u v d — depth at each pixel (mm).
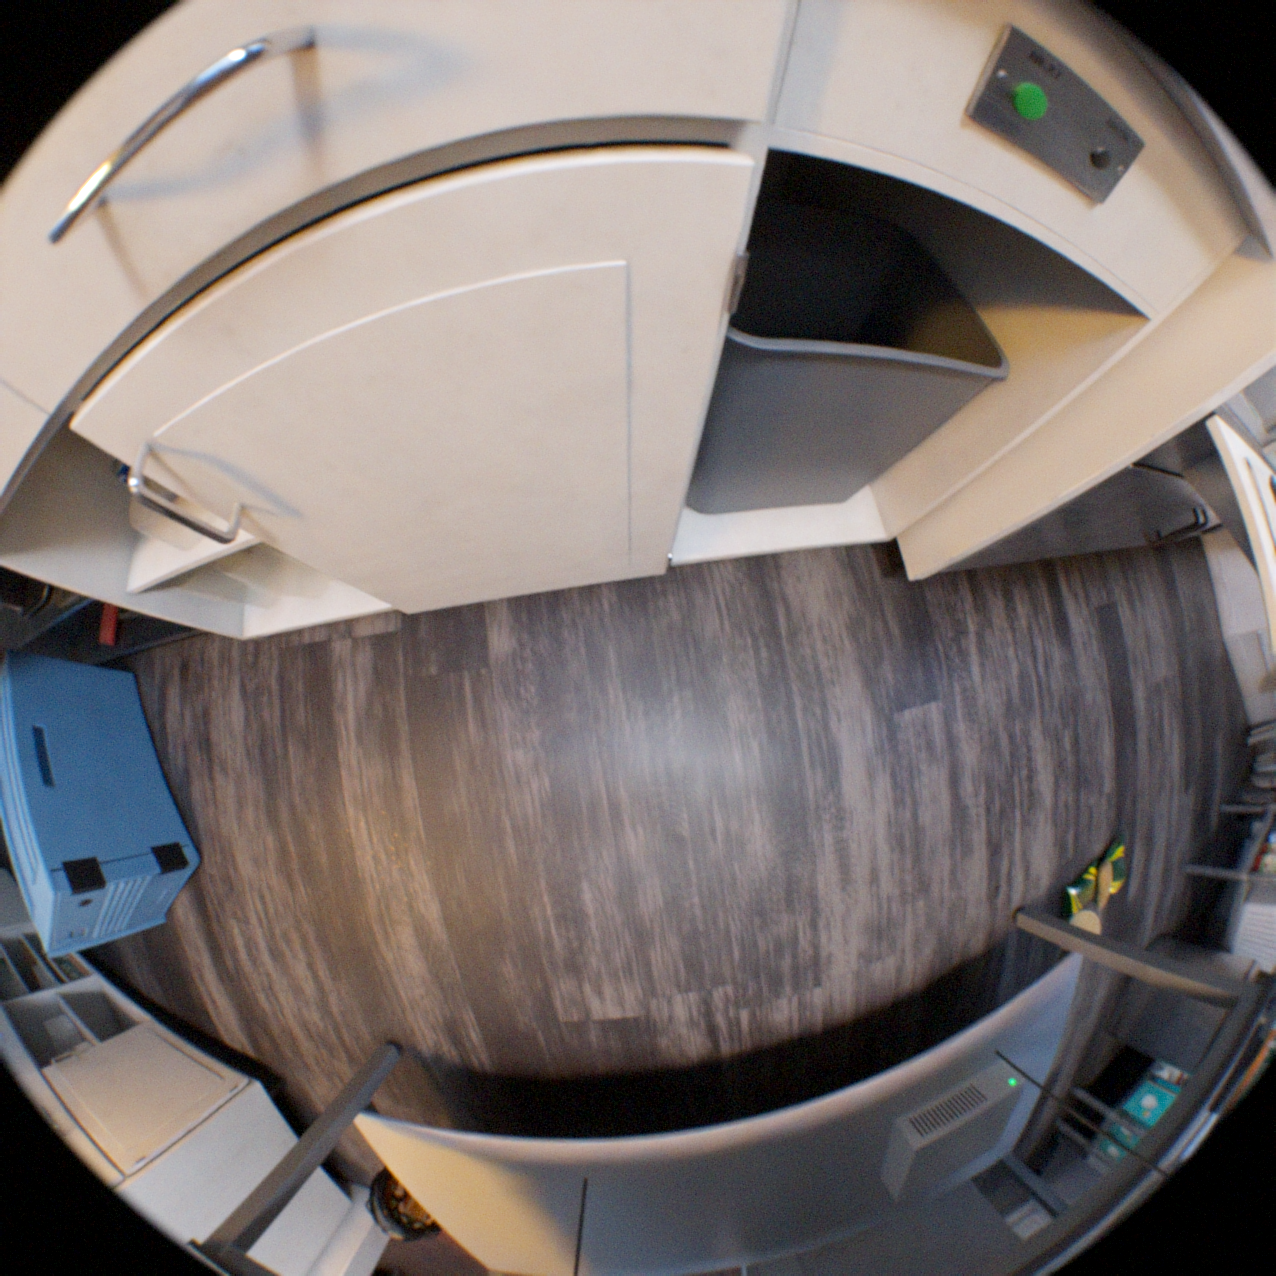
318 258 110
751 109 81
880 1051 582
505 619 779
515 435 280
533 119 81
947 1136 256
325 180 77
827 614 786
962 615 790
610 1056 601
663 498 420
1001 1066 344
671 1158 358
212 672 745
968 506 510
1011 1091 267
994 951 625
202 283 95
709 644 773
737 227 142
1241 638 671
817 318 564
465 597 625
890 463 547
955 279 349
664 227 141
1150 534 563
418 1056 577
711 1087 579
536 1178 334
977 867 678
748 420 421
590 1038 612
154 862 485
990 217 241
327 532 342
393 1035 587
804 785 724
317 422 208
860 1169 317
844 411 409
